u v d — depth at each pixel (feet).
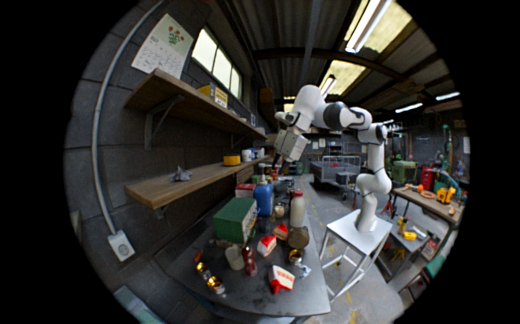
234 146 3.722
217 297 0.646
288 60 6.413
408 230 1.585
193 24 0.975
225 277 0.971
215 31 2.032
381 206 6.059
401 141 10.063
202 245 1.505
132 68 0.452
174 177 0.952
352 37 2.284
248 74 5.022
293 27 3.431
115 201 0.473
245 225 1.632
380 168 1.571
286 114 1.144
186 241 1.369
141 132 0.855
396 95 4.244
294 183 5.199
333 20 2.318
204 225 1.924
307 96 1.123
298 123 1.193
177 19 0.588
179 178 0.973
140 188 0.635
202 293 0.644
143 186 0.695
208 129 2.307
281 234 1.795
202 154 2.141
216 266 1.131
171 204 1.311
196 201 1.892
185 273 0.856
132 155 0.752
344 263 2.855
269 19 2.994
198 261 1.124
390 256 1.803
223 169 1.739
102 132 0.332
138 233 0.658
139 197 0.522
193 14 0.789
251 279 0.986
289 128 1.298
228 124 2.256
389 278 1.036
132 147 0.755
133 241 0.544
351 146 18.877
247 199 2.325
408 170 6.076
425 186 4.568
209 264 1.140
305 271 1.053
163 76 0.483
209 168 1.851
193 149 1.874
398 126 10.297
